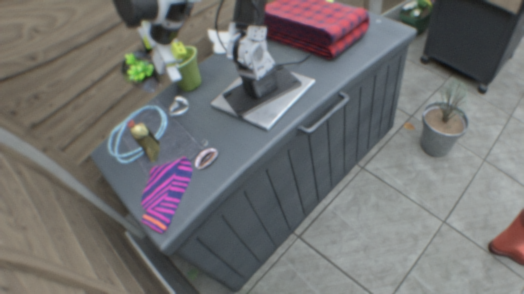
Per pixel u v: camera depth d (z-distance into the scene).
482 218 1.250
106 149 0.739
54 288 0.364
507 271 1.143
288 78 0.792
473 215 1.256
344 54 0.878
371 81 0.967
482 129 1.475
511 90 1.629
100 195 0.940
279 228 1.080
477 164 1.373
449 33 1.420
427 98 1.572
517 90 1.633
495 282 1.125
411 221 1.246
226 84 0.828
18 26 0.543
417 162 1.377
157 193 0.658
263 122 0.732
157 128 0.754
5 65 0.554
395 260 1.174
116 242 0.870
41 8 0.550
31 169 0.636
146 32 0.455
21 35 0.550
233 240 0.865
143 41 0.501
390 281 1.139
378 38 0.922
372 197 1.297
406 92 1.591
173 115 0.757
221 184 0.671
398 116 1.508
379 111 1.183
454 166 1.367
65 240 0.522
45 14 0.558
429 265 1.162
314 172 1.037
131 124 0.599
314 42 0.829
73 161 0.791
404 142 1.429
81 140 0.779
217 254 0.829
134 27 0.373
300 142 0.850
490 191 1.308
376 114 1.177
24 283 0.313
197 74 0.796
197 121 0.763
